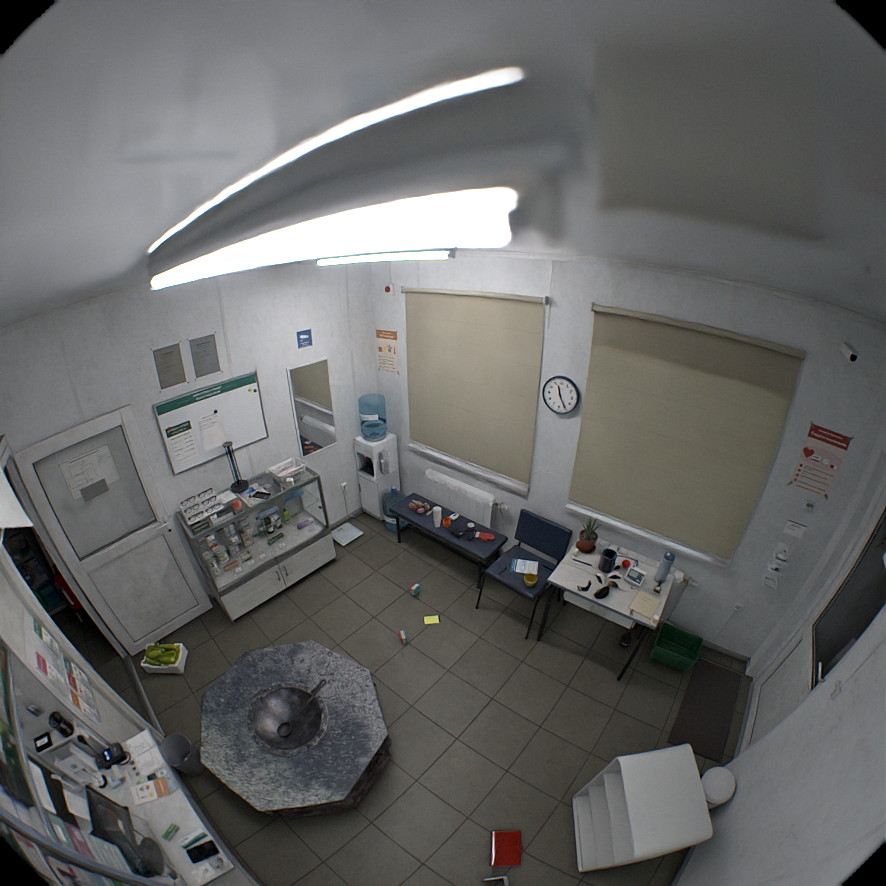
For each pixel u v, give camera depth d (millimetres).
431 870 1280
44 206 124
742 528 2111
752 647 2243
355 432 3992
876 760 387
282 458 3368
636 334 2215
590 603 2323
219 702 1776
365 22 66
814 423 1626
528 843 1413
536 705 2298
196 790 1505
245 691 1880
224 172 197
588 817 1481
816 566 1771
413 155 221
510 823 1544
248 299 2663
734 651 2364
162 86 71
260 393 2995
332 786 1431
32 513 1605
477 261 2758
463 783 1804
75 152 86
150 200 211
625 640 2639
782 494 1876
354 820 1547
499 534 3376
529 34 72
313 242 348
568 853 1318
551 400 2782
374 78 104
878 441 1312
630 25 57
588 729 2081
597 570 2526
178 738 1663
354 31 70
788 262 466
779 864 426
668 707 2121
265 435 3151
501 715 2245
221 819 1374
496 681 2500
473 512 3609
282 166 213
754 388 1825
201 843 780
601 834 1229
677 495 2378
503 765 1907
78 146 82
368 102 127
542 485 3134
